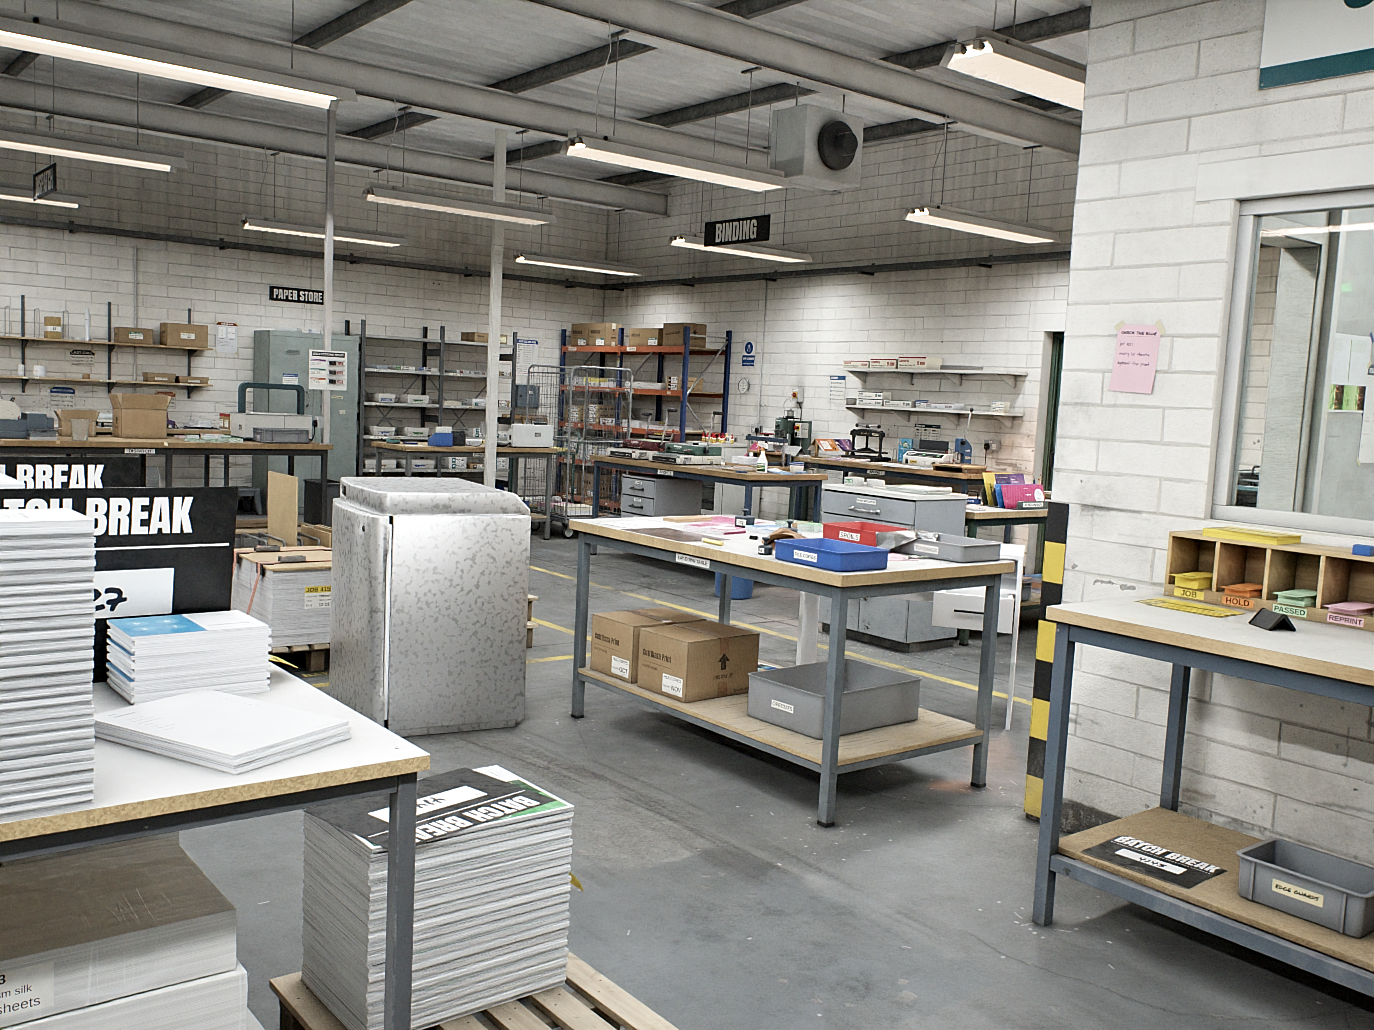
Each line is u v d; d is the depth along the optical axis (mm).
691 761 4630
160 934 1624
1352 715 3322
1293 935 2809
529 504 11711
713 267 13159
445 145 12293
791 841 3842
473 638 4822
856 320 11516
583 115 9844
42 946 1548
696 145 10585
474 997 2418
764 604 8244
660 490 9622
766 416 12549
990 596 4414
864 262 11418
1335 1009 2911
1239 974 3071
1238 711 3575
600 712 5270
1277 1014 2873
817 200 11887
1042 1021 2785
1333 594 3235
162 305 11663
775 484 8853
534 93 9926
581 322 14637
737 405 12903
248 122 10823
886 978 2956
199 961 1660
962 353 10541
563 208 14308
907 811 4181
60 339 10909
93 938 1578
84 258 11197
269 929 3055
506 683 4911
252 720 1721
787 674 4616
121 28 7675
